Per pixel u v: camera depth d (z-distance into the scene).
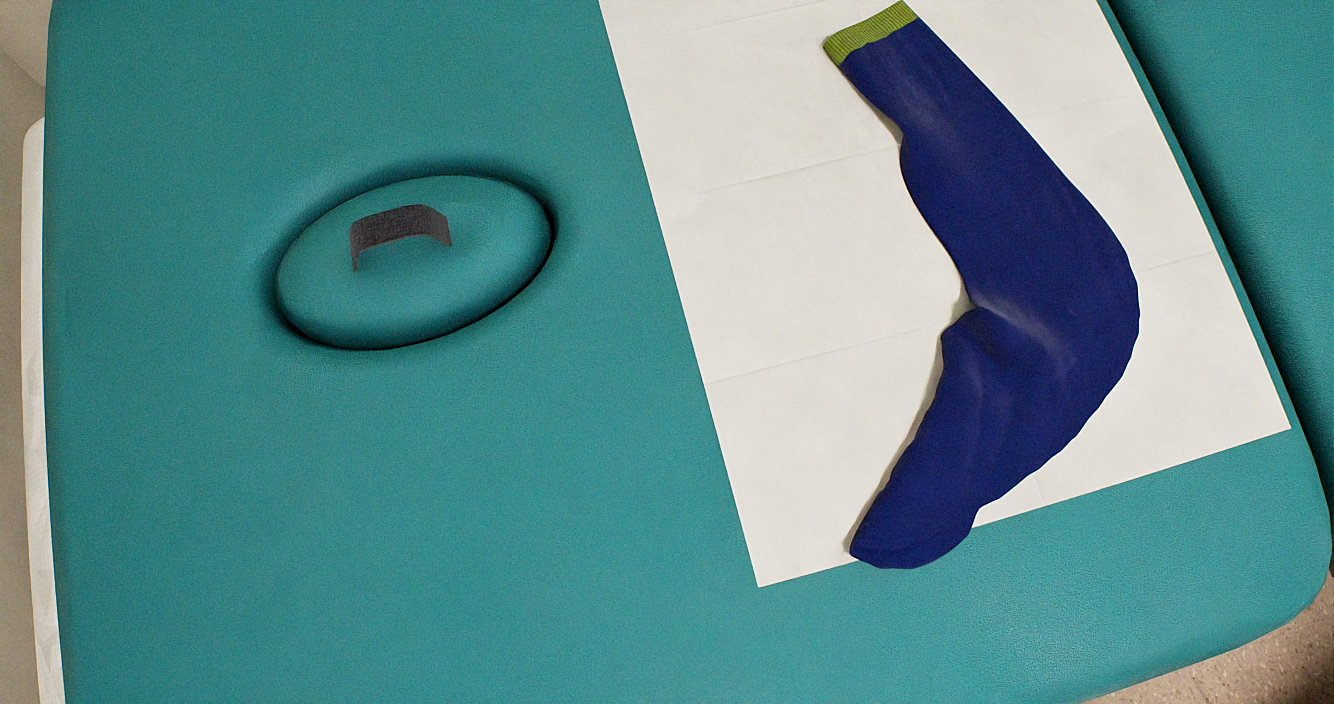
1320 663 1.000
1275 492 0.462
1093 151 0.526
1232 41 0.545
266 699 0.458
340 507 0.486
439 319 0.526
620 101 0.550
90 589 0.478
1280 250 0.505
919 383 0.490
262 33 0.581
